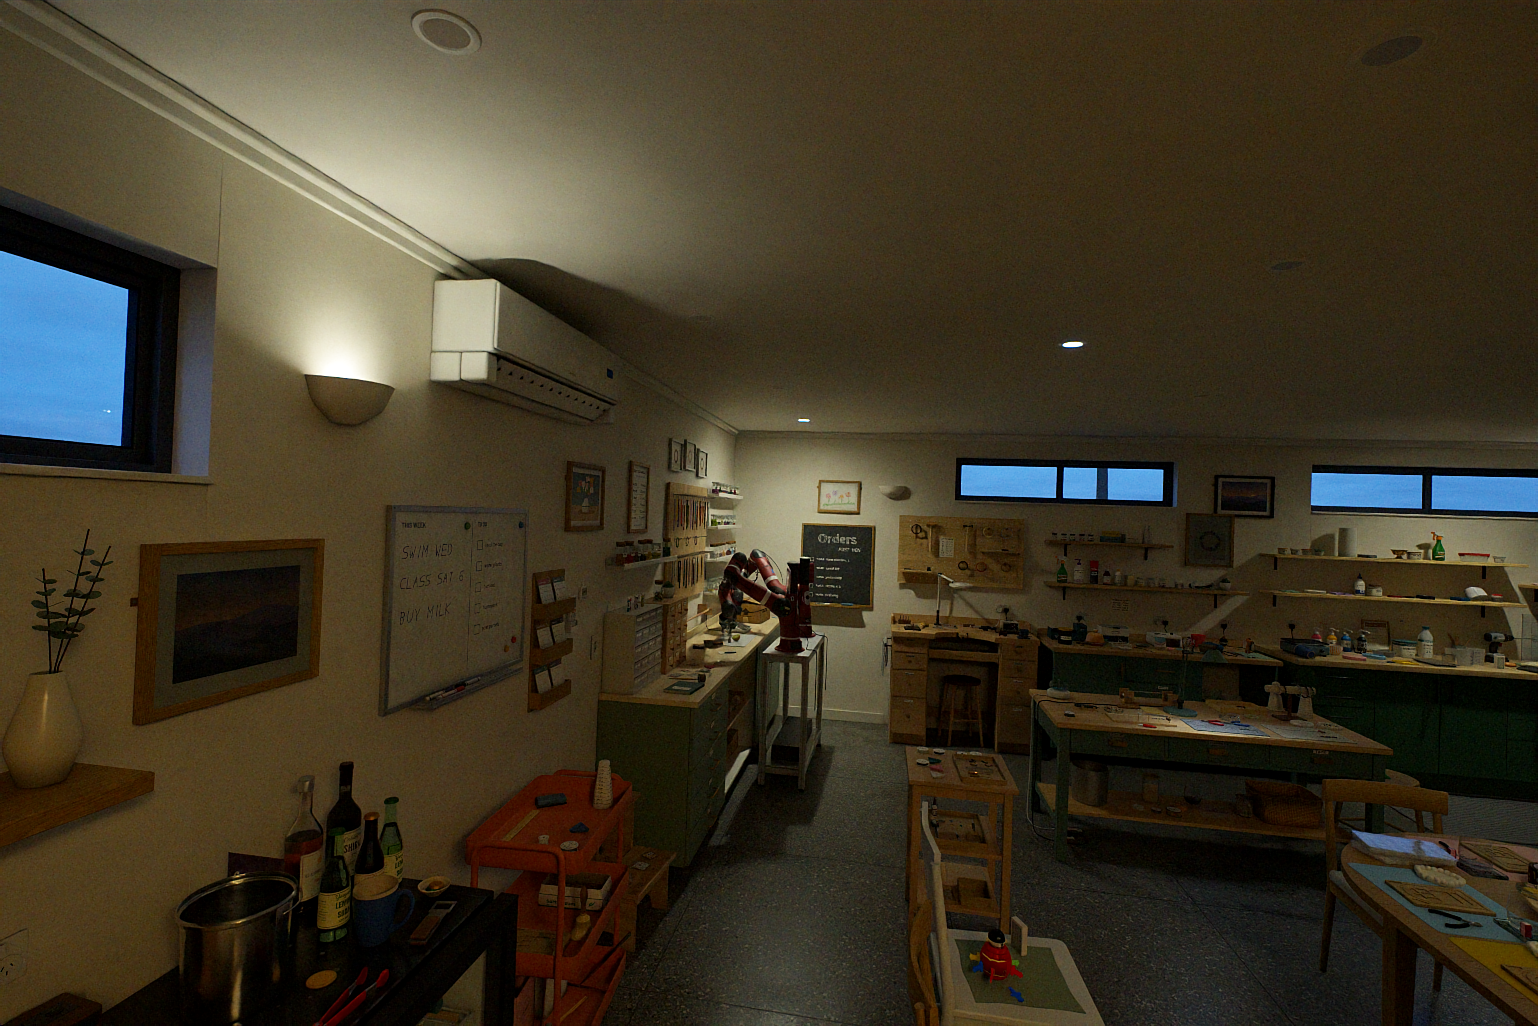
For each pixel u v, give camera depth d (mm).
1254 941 3122
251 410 1543
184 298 1468
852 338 3008
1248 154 1430
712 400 4797
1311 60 1140
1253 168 1484
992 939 2103
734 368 3716
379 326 1922
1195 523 5808
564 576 3069
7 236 1200
